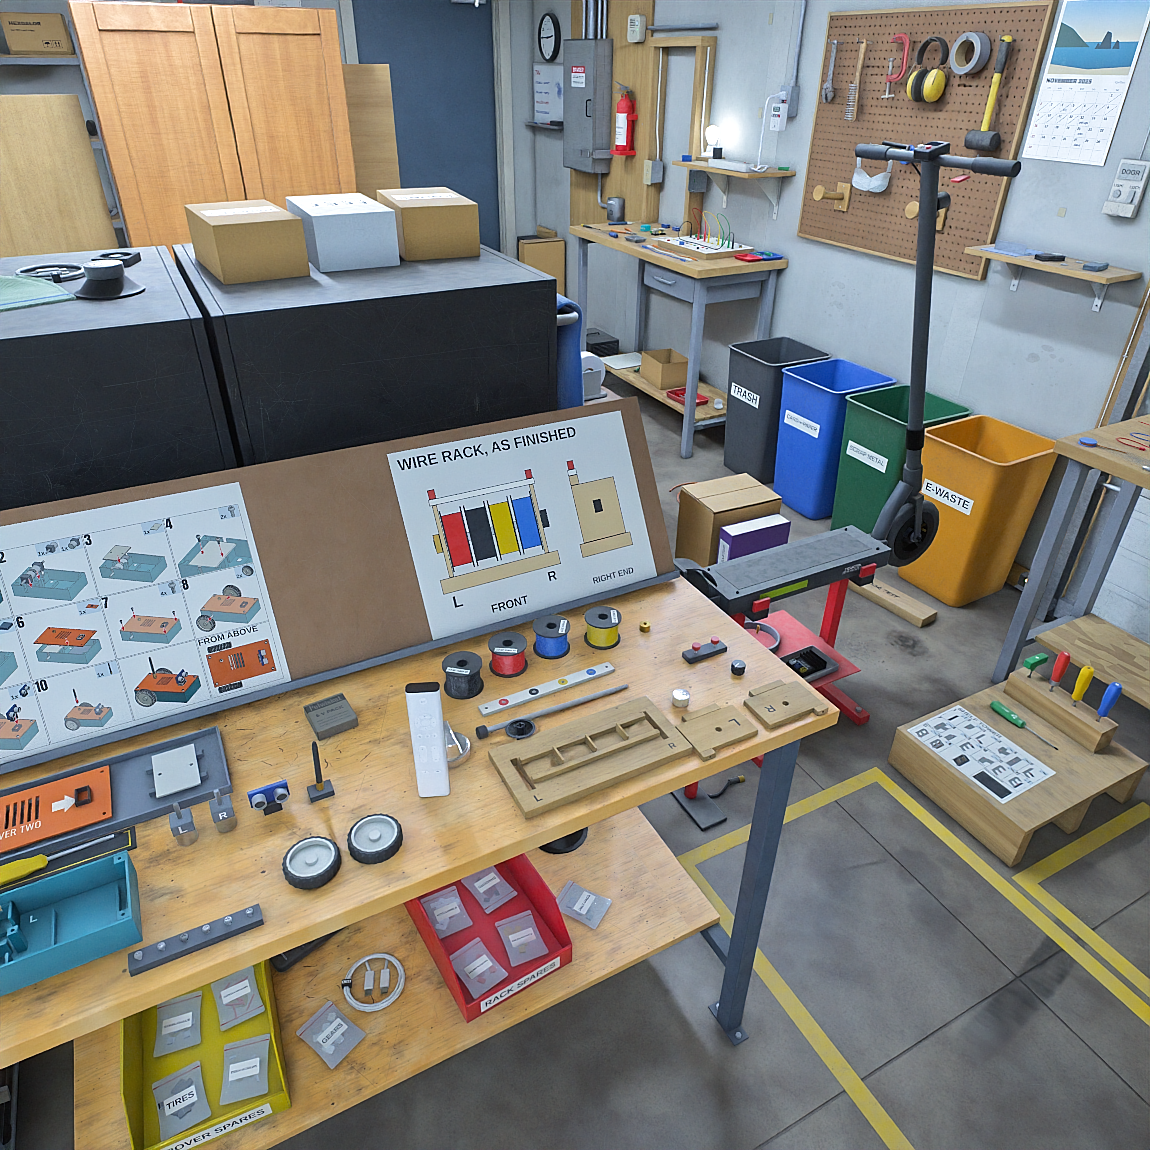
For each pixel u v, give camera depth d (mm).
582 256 4460
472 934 1586
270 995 1410
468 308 1332
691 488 2965
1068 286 2639
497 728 1144
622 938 1586
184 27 2561
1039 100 2576
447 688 1225
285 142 2841
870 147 1907
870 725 2422
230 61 2655
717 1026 1663
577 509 1403
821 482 3397
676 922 1617
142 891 927
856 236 3315
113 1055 1393
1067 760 2127
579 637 1341
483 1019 1450
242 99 2718
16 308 1181
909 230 3088
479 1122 1510
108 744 1124
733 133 3837
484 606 1333
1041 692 2248
